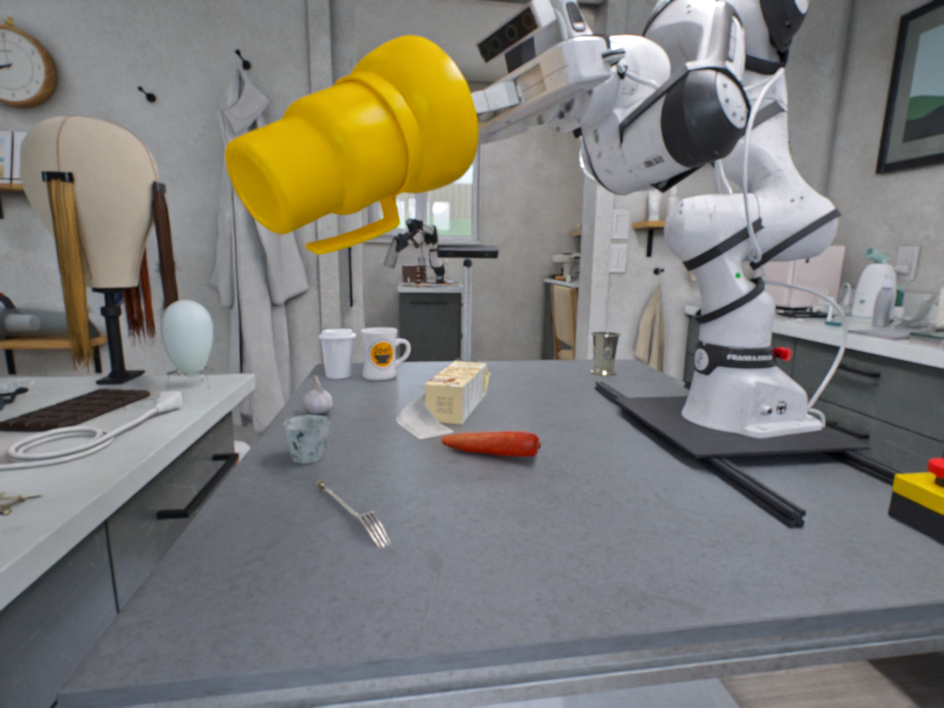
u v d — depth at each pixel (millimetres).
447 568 490
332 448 787
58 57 1587
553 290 3232
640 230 1966
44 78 1556
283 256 1726
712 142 515
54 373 1766
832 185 2009
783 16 719
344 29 1721
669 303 2042
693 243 801
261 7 1639
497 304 4705
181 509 658
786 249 778
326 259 1807
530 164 4499
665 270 2012
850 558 518
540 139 4469
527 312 4761
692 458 772
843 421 1332
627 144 570
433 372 1308
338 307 1846
